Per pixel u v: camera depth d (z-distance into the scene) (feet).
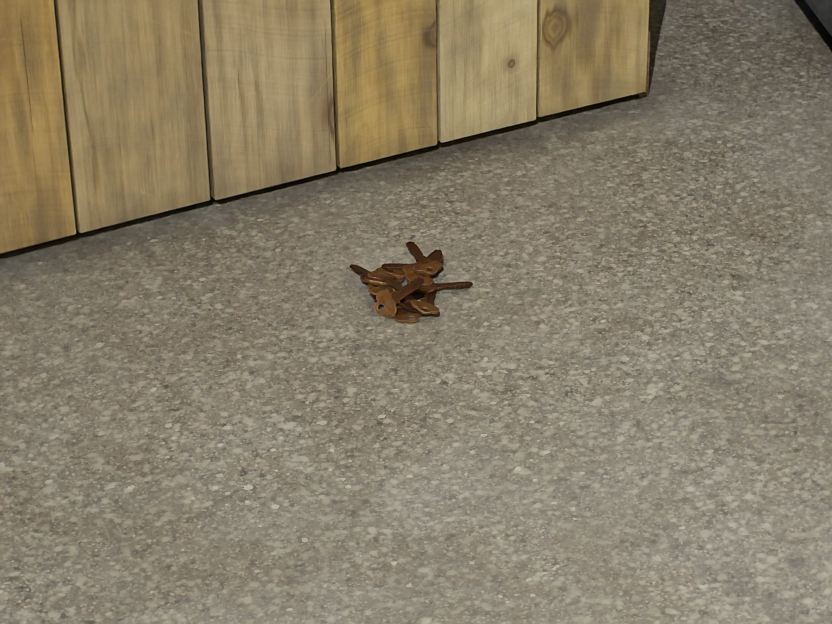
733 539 4.957
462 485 5.175
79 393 5.570
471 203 6.498
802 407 5.455
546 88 6.877
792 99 7.154
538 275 6.094
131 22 6.034
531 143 6.867
